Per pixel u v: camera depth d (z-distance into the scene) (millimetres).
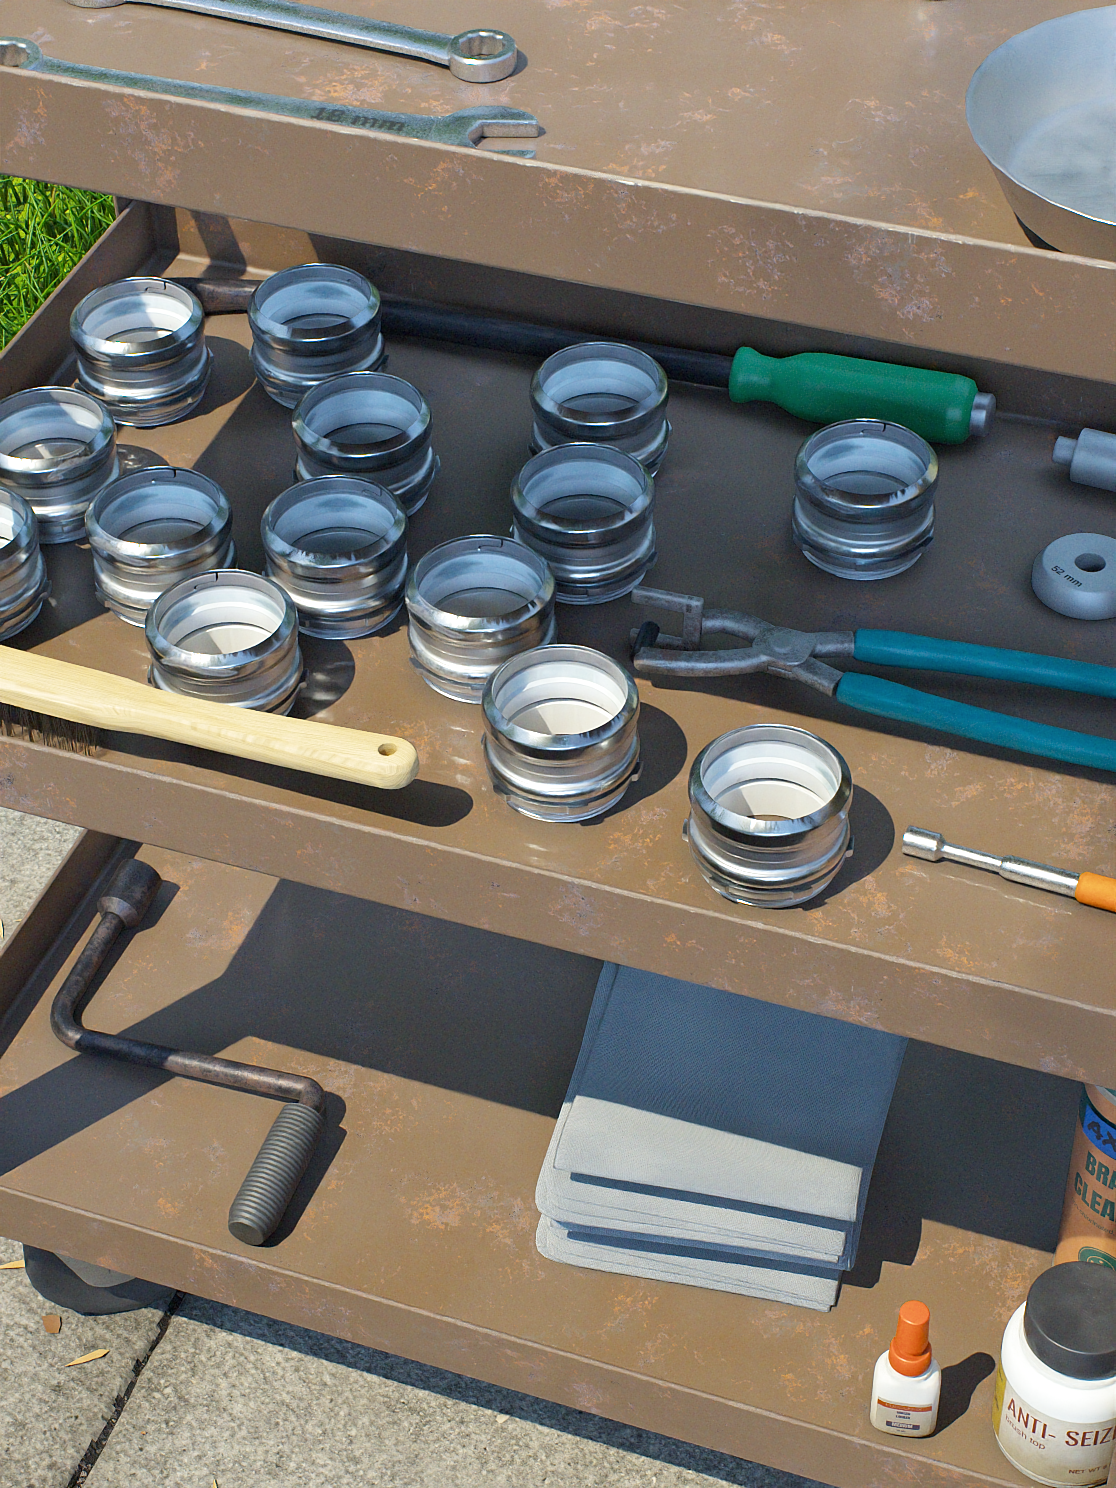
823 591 1346
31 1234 1479
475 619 1257
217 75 1056
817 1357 1425
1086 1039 1109
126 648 1325
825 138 1015
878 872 1210
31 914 1605
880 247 905
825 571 1356
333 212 972
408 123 1017
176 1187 1511
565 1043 1579
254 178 975
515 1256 1474
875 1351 1427
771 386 1436
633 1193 1442
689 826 1202
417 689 1301
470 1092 1555
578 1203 1440
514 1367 1403
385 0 1095
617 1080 1468
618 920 1159
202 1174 1517
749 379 1438
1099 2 1083
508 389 1469
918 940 1181
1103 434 1388
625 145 1015
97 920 1655
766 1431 1363
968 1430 1392
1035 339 908
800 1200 1402
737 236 921
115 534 1348
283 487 1412
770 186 993
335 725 1284
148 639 1258
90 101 978
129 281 1460
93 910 1661
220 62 1063
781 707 1287
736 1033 1493
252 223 1533
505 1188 1506
